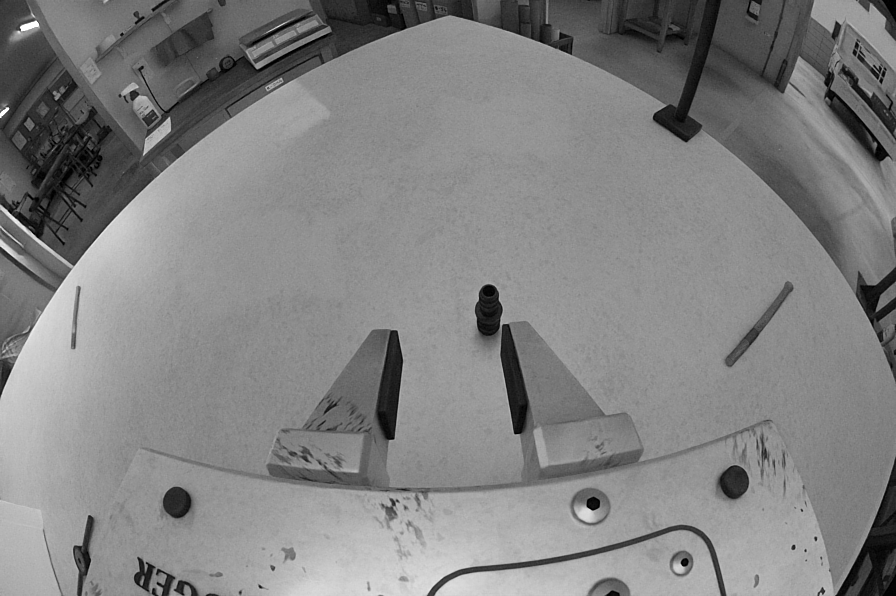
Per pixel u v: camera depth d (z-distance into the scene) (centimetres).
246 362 28.7
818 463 13.3
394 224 32.8
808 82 188.0
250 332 30.1
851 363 15.4
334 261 32.0
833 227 100.8
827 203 108.5
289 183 39.0
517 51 47.3
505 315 26.7
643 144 33.2
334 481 5.9
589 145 34.0
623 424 6.0
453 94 42.3
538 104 38.8
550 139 35.2
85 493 23.7
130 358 31.7
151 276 37.3
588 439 5.8
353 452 6.2
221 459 24.7
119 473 24.8
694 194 28.9
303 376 27.2
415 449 23.2
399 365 10.1
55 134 335.2
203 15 84.3
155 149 88.9
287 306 30.6
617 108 36.9
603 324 24.9
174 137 91.3
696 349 22.2
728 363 20.7
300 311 30.1
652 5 208.7
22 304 96.4
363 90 47.2
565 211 30.3
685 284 24.9
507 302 27.2
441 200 33.2
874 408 11.1
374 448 6.7
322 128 43.7
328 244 33.1
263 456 24.4
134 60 80.4
